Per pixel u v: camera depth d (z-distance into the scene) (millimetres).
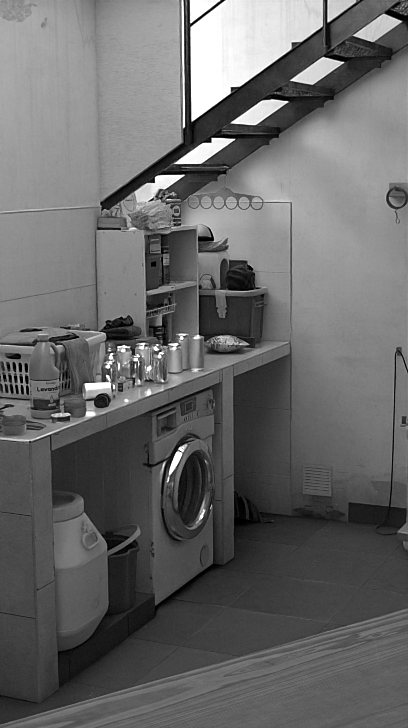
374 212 5874
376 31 5735
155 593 4953
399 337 5917
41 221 5119
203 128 5360
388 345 5946
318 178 5968
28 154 5007
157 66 5361
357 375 6038
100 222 5532
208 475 5277
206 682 2146
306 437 6205
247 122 6087
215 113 5325
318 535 5964
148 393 4770
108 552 4565
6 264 4895
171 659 4463
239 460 6387
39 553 4035
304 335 6125
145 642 4627
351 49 5429
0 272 4859
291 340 6158
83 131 5408
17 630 4085
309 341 6119
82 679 4293
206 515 5251
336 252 5987
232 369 5483
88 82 5423
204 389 5316
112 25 5423
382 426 6023
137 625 4747
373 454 6065
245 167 6128
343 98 5853
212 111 5330
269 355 5903
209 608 4982
